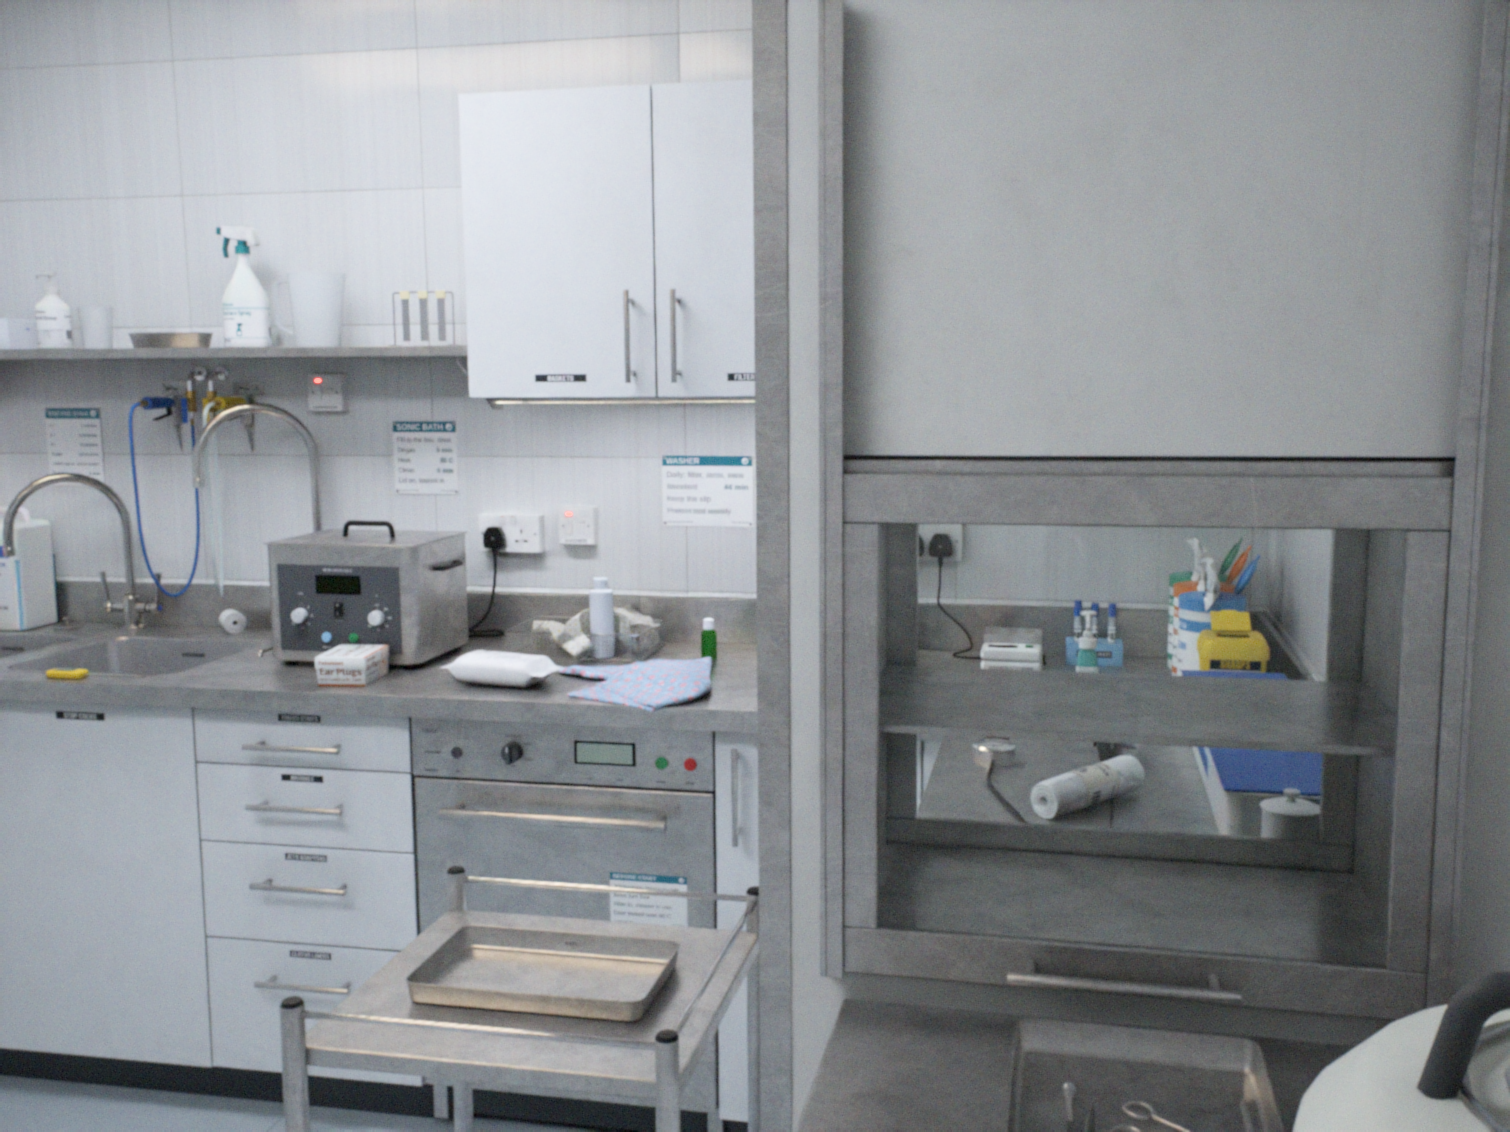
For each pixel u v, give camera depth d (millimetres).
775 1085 1416
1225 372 1240
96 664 3265
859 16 1266
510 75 3143
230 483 3420
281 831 2829
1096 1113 1160
